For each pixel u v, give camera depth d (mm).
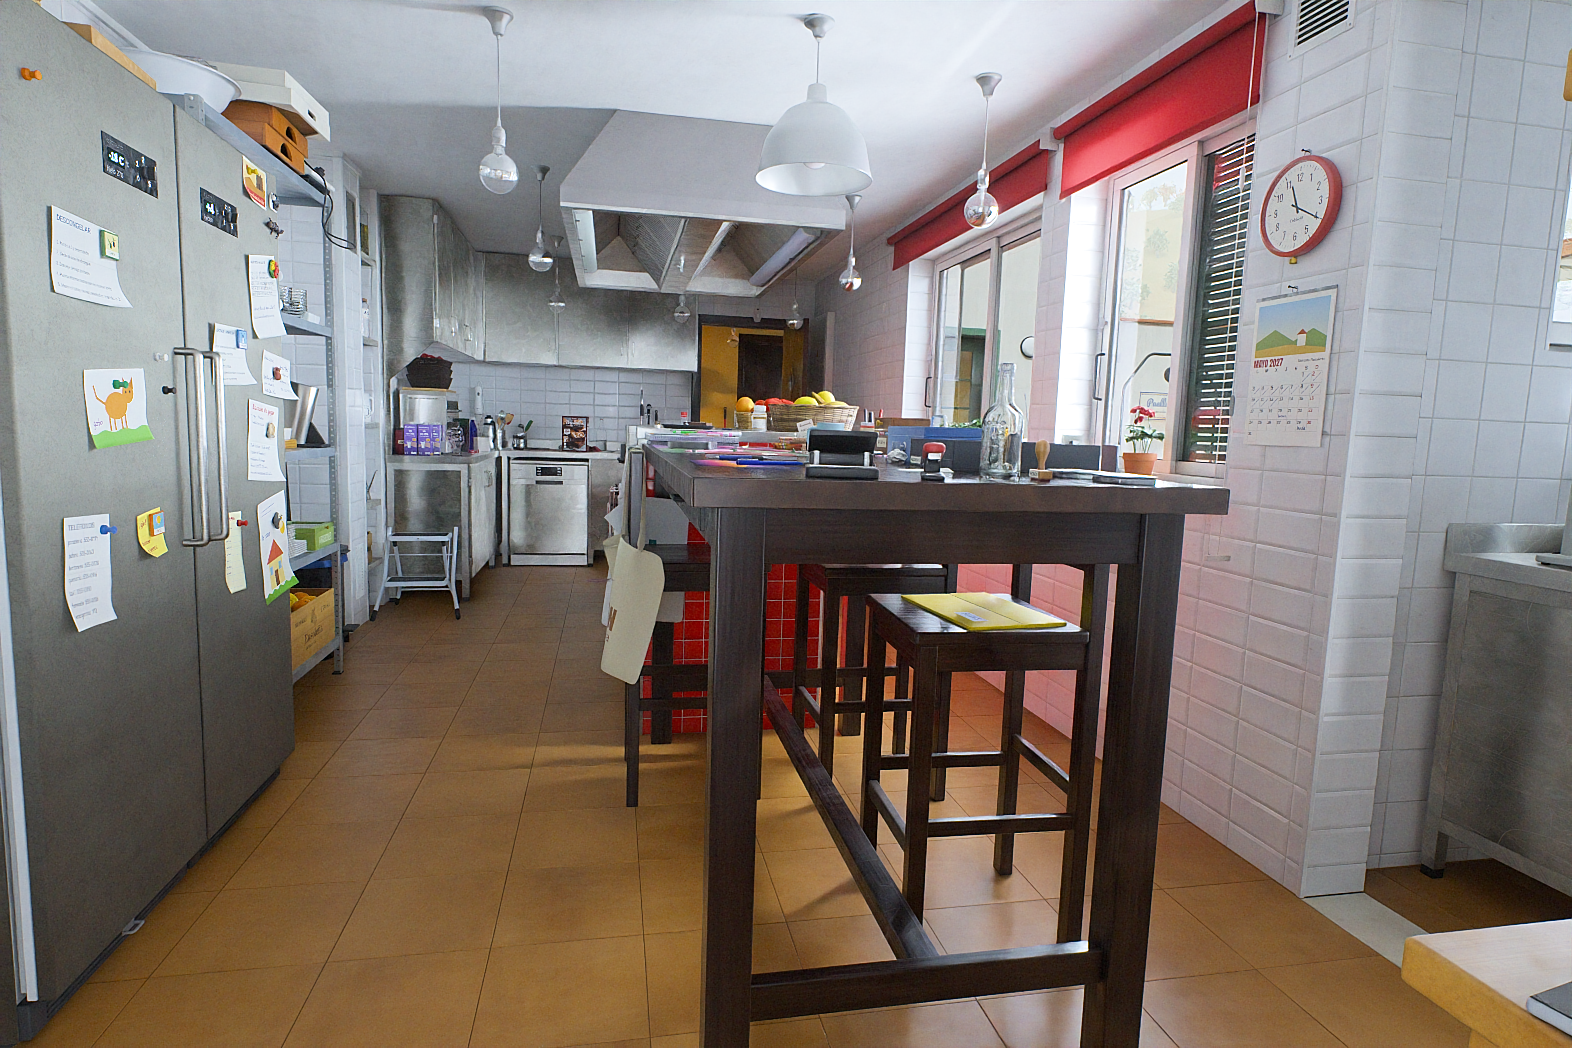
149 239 1819
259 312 2388
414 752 2983
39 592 1478
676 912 2063
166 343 1892
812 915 2070
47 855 1507
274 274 2464
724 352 9068
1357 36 2078
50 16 1492
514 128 3843
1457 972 424
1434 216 2063
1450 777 2298
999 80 3103
